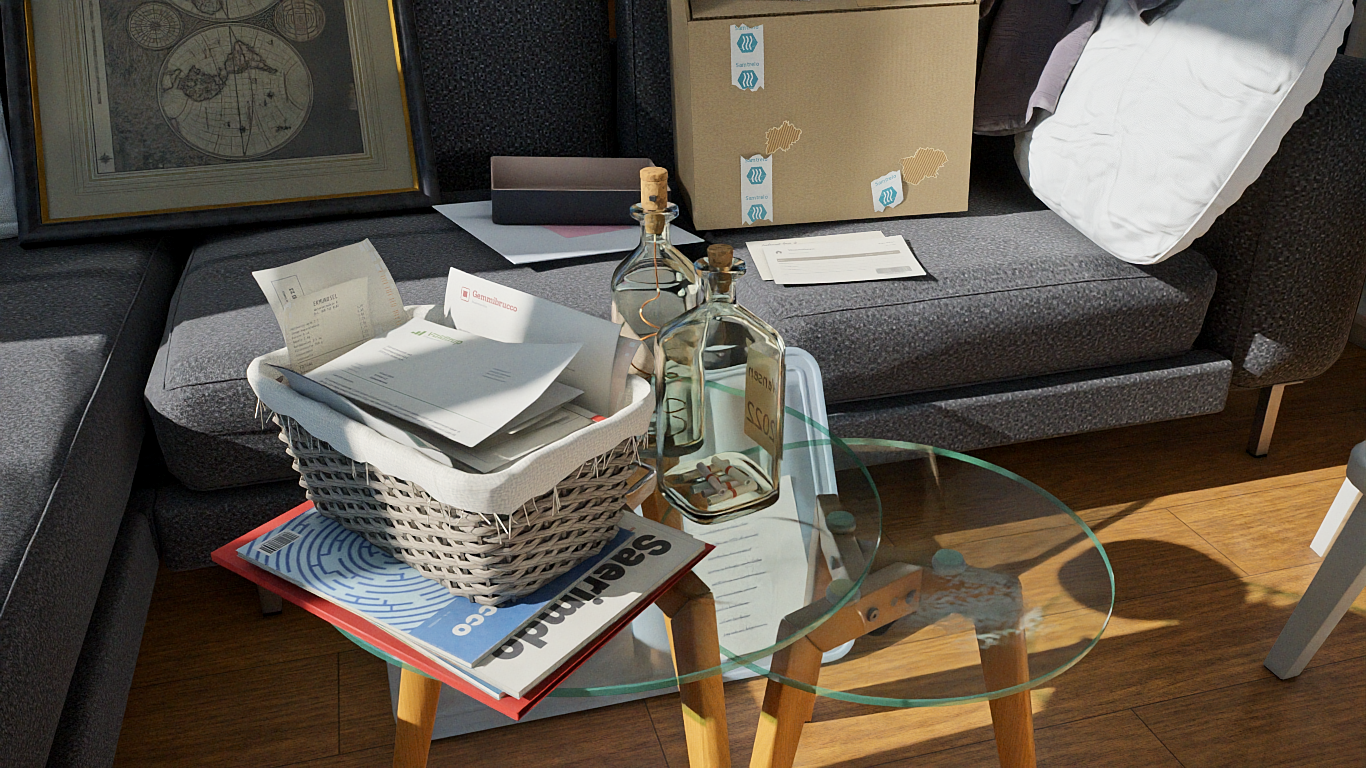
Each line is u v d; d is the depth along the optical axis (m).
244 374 1.344
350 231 1.752
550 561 0.819
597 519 0.849
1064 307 1.606
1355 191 1.660
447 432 0.788
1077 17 1.742
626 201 1.742
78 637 1.068
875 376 1.569
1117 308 1.630
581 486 0.816
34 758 0.913
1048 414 1.681
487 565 0.786
